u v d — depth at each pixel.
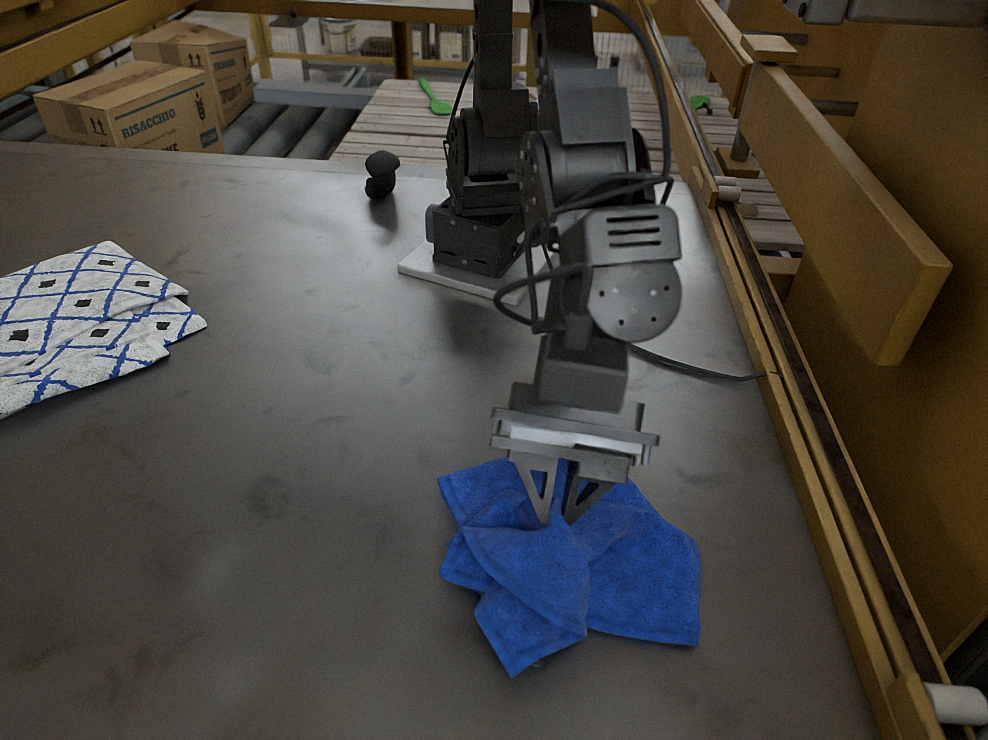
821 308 0.814
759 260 0.807
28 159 1.017
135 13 1.781
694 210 0.956
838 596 0.472
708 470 0.571
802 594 0.481
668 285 0.370
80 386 0.613
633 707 0.416
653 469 0.570
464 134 0.708
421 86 1.748
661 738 0.402
